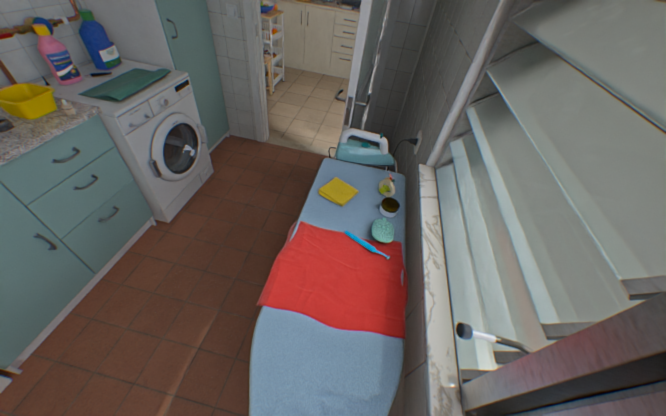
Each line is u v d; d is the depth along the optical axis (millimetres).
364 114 2338
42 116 1132
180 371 1282
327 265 796
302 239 848
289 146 2712
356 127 1959
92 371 1243
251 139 2720
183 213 1954
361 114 2136
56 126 1095
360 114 2027
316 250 829
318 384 584
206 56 2056
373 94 2149
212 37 2075
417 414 577
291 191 2251
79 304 1439
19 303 1125
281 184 2297
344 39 3792
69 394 1177
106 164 1370
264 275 1684
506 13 661
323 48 3929
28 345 1198
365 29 1044
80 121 1171
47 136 1063
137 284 1551
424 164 1025
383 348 652
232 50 2148
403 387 699
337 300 723
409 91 2005
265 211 2060
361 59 1121
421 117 1302
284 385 575
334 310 703
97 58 1535
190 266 1668
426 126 1144
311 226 894
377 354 640
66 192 1209
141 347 1333
